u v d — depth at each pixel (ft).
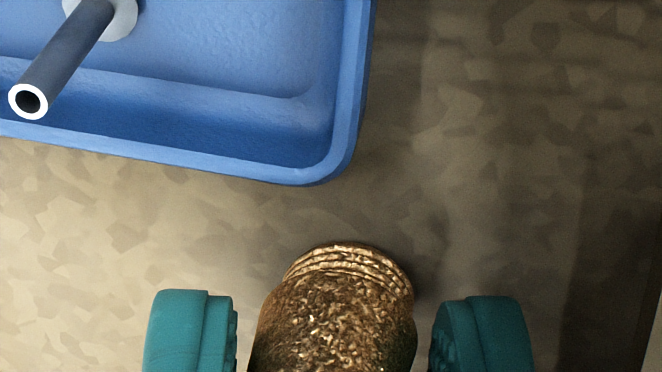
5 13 0.510
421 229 0.505
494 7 0.427
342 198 0.512
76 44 0.445
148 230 0.570
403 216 0.505
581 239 0.473
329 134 0.468
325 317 0.469
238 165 0.468
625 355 0.500
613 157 0.443
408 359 0.479
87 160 0.557
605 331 0.497
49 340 0.650
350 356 0.453
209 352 0.438
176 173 0.541
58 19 0.501
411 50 0.454
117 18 0.479
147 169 0.546
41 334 0.649
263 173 0.464
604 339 0.500
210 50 0.481
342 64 0.421
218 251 0.560
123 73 0.505
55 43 0.441
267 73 0.477
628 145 0.437
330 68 0.460
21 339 0.659
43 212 0.590
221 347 0.441
